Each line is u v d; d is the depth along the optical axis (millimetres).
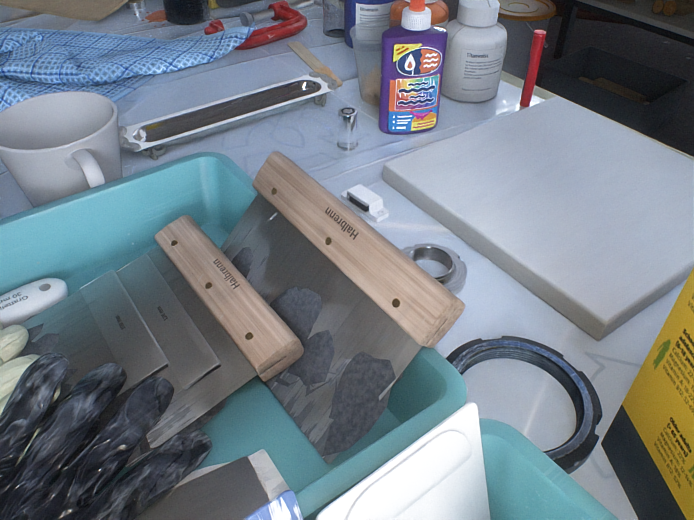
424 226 498
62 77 681
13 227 406
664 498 285
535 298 435
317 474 328
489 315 422
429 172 524
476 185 509
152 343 364
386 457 273
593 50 2270
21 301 405
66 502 284
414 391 332
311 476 327
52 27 847
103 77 687
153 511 305
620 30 2817
